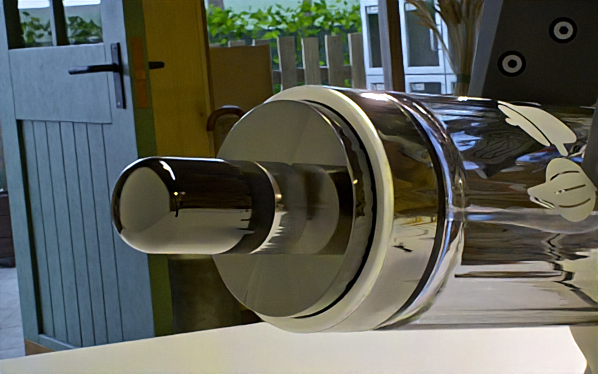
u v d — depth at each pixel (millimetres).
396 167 368
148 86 3559
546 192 392
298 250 381
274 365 761
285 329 393
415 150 374
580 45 469
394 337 813
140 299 3652
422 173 372
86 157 3874
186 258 4333
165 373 759
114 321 3849
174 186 360
